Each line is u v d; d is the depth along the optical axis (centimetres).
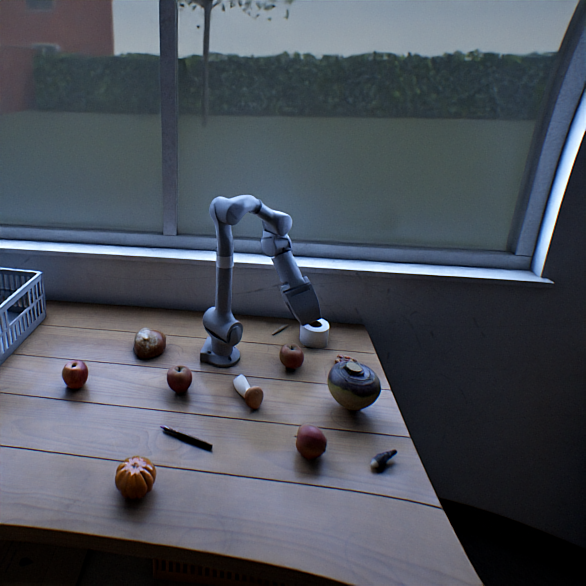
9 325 131.1
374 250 148.5
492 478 161.2
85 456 98.4
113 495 89.4
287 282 133.2
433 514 87.4
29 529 84.0
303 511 86.5
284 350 125.3
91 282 161.8
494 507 164.3
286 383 121.2
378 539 82.4
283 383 121.2
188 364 128.7
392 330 150.5
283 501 88.3
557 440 153.3
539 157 133.3
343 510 86.8
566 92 127.6
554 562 164.8
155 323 148.9
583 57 124.9
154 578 131.8
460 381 152.4
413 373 154.0
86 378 118.5
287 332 144.3
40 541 84.4
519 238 140.8
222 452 99.5
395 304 147.6
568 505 159.2
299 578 77.7
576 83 126.7
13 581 131.6
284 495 89.5
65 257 160.3
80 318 151.9
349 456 98.5
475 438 157.8
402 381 155.5
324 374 124.8
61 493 89.8
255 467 95.8
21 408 112.0
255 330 145.2
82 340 139.8
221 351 128.3
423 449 162.3
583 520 159.8
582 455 153.5
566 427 151.5
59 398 115.5
